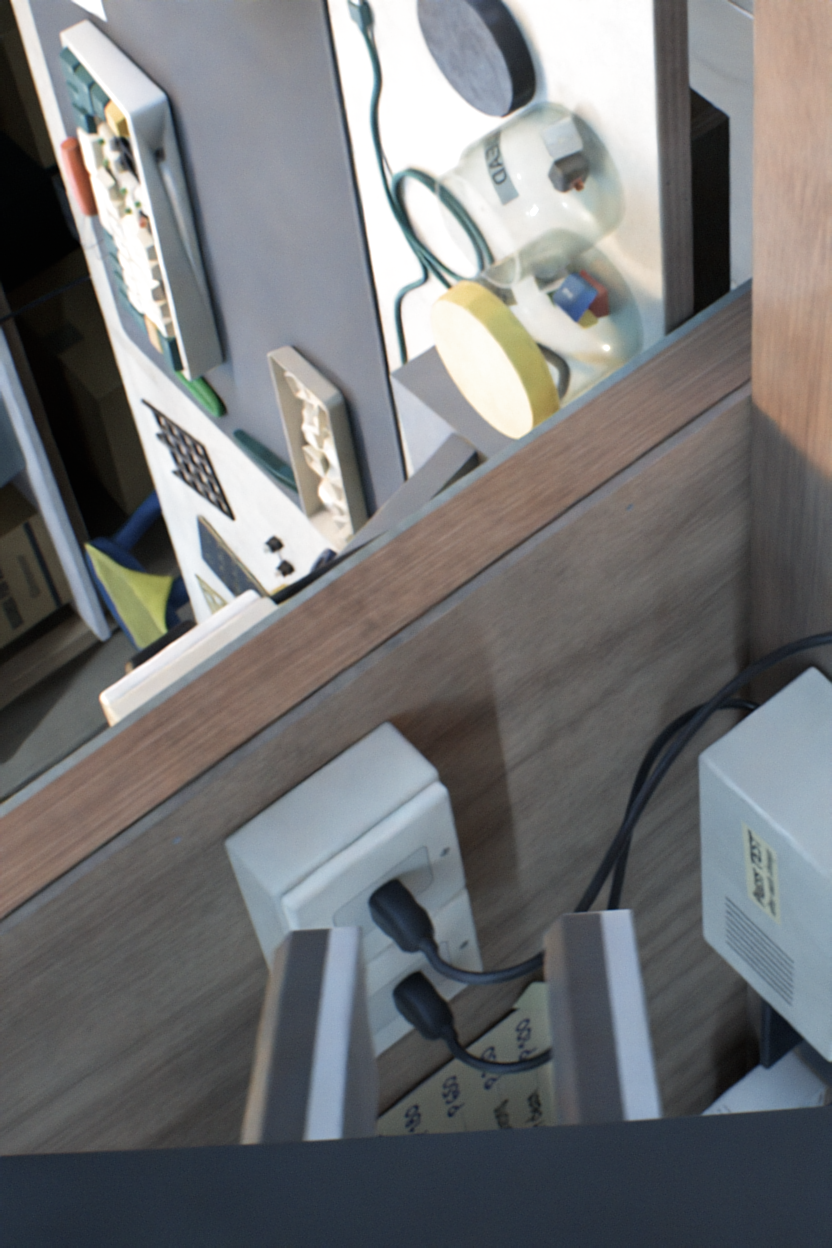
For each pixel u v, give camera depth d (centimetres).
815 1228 18.1
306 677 101.7
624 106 102.9
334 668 101.9
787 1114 19.4
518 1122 145.0
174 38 138.2
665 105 101.2
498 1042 135.2
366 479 156.9
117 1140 112.5
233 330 160.6
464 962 115.4
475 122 114.9
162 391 183.6
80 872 96.9
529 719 114.8
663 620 117.9
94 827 97.8
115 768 99.3
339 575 104.7
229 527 191.0
